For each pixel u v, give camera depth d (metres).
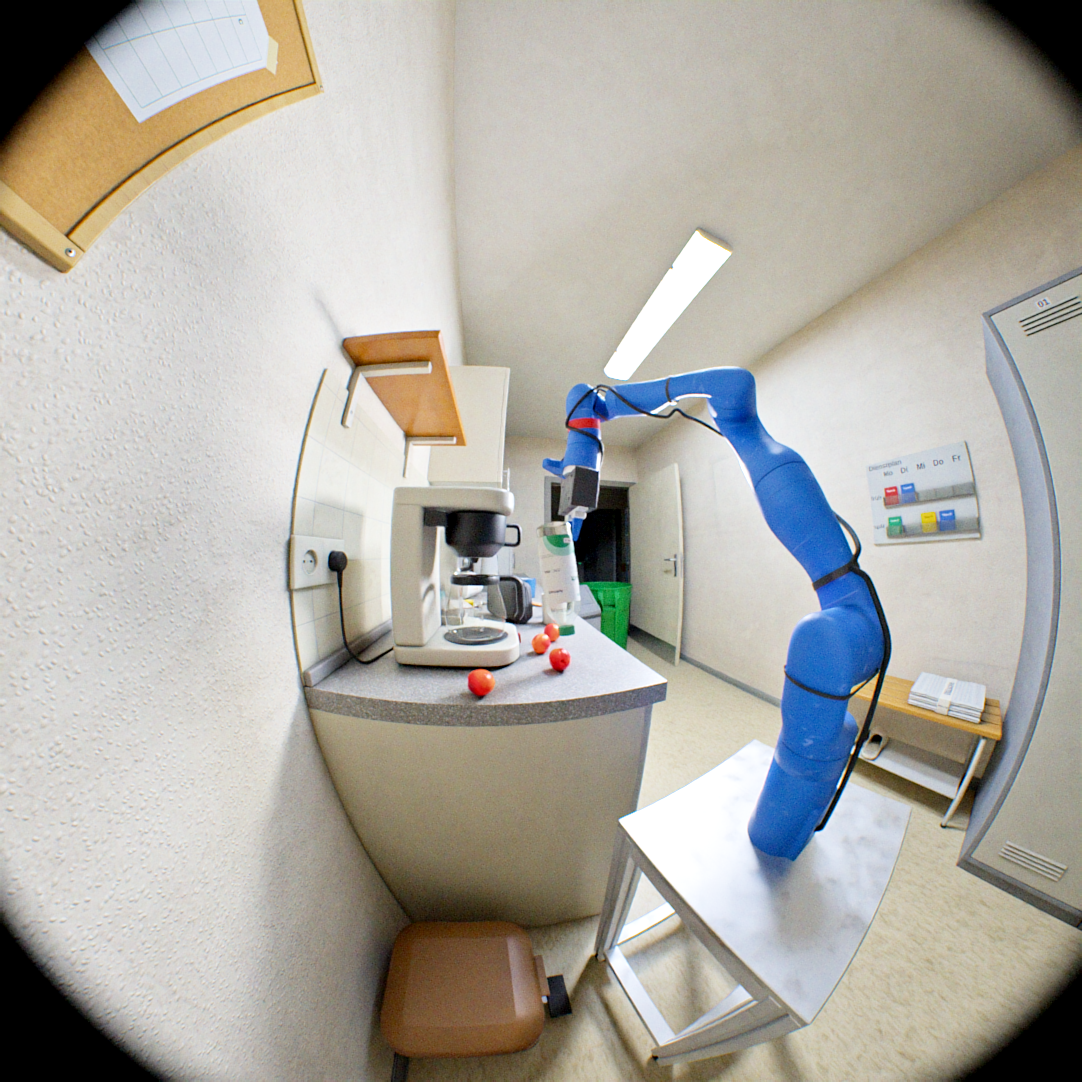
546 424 2.927
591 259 0.937
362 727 0.283
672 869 0.154
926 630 0.521
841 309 0.768
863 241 0.371
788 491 0.256
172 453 0.089
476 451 1.146
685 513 2.569
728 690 1.672
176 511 0.100
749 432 0.371
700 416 2.263
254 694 0.170
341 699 0.281
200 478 0.126
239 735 0.126
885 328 0.573
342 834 0.206
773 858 0.124
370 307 0.384
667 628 2.488
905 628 0.627
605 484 3.424
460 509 0.500
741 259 0.769
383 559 0.642
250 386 0.170
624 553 5.736
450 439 0.815
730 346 1.444
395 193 0.260
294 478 0.288
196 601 0.119
